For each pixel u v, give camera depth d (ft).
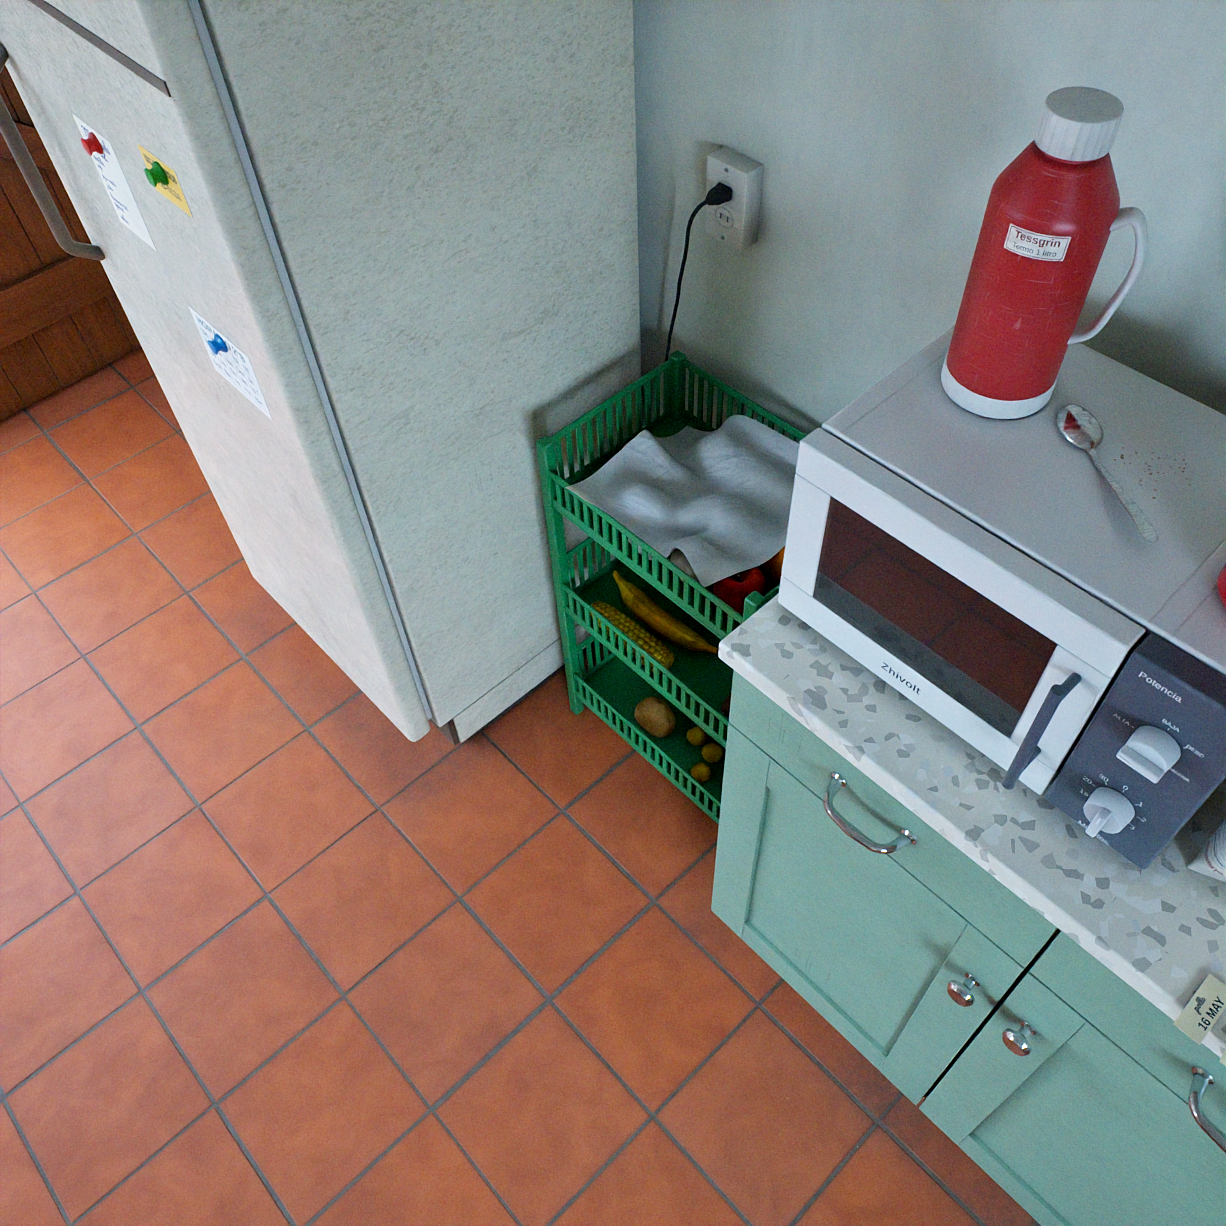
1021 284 2.882
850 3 3.749
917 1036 4.668
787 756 4.052
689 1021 5.740
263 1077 5.641
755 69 4.233
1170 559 2.883
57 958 6.085
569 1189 5.260
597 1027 5.738
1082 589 2.851
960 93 3.631
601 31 4.288
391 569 5.308
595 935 6.054
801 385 5.120
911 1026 4.654
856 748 3.535
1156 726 2.793
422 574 5.505
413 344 4.547
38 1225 5.247
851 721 3.599
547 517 5.488
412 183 4.070
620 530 4.976
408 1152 5.390
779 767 4.161
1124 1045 3.423
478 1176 5.311
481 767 6.760
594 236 4.950
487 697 6.687
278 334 4.038
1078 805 3.229
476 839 6.451
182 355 5.119
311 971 5.985
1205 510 2.988
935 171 3.880
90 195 4.697
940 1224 5.109
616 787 6.636
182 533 8.124
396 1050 5.702
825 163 4.239
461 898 6.226
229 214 3.622
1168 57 3.078
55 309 8.704
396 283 4.294
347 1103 5.545
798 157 4.325
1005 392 3.162
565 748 6.824
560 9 4.087
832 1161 5.295
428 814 6.568
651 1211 5.188
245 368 4.411
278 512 5.511
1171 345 3.580
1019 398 3.177
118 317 9.199
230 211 3.617
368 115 3.774
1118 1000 3.298
